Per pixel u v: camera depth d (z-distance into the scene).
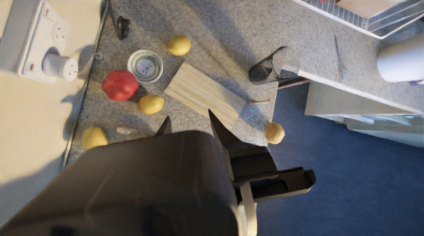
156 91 0.509
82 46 0.415
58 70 0.264
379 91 0.755
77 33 0.384
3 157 0.270
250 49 0.594
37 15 0.237
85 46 0.428
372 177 1.965
